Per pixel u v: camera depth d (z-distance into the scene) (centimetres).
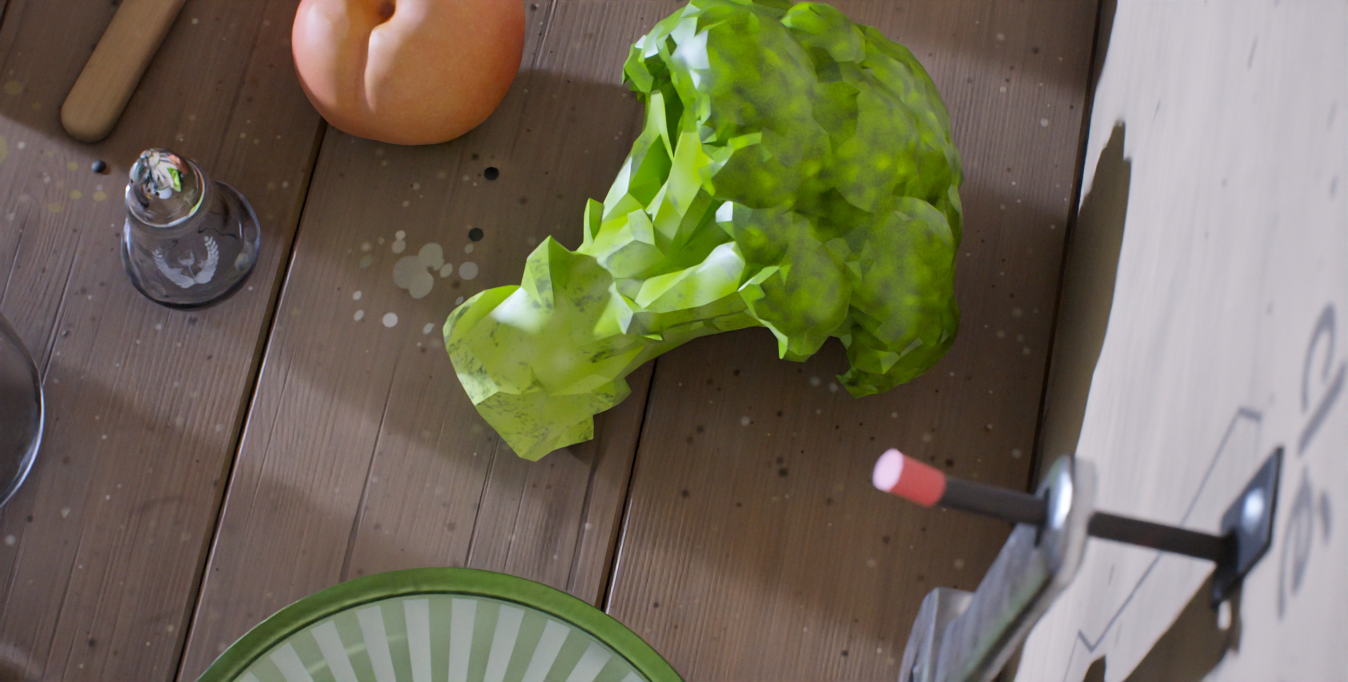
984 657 46.2
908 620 76.7
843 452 78.7
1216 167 50.6
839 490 78.2
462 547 77.5
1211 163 51.5
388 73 76.2
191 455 78.6
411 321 80.3
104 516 77.8
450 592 69.1
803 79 68.4
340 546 77.5
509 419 74.5
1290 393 37.8
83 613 76.6
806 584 77.1
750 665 76.1
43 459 78.5
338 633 69.1
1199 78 55.9
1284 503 36.6
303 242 81.3
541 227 81.6
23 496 78.0
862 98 68.5
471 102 77.8
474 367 73.9
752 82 67.5
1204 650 41.1
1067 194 82.1
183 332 80.1
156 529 77.6
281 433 78.9
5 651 76.1
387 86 76.4
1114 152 73.0
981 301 80.7
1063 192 82.1
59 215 81.7
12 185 82.1
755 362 79.8
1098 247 72.7
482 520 77.8
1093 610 57.4
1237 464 41.4
